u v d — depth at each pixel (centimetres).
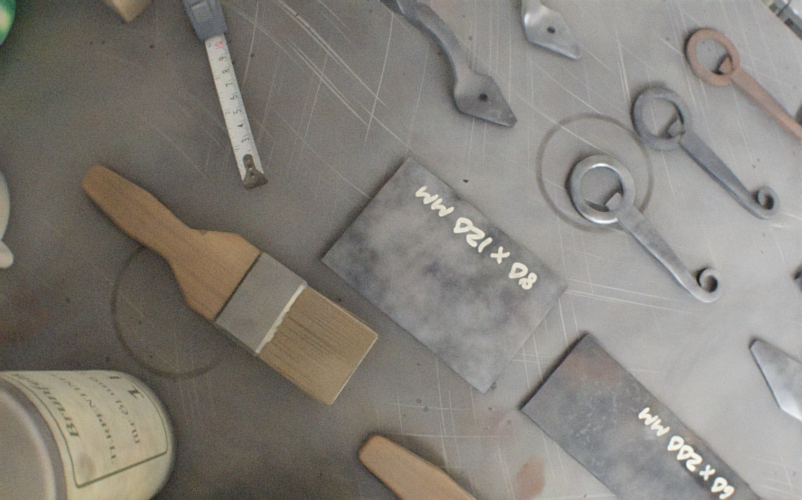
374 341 38.2
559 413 39.0
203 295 37.3
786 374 40.2
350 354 37.7
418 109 41.0
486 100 41.3
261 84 40.6
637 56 42.4
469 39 41.7
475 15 42.0
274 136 40.2
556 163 41.2
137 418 32.4
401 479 36.9
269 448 38.2
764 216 41.1
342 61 41.0
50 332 38.0
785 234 41.8
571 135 41.4
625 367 40.0
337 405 38.7
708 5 43.3
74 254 38.6
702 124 42.2
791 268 41.5
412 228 39.6
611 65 42.2
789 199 42.1
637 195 41.3
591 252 40.7
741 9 43.5
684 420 39.9
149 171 39.5
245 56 40.7
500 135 41.1
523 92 41.5
